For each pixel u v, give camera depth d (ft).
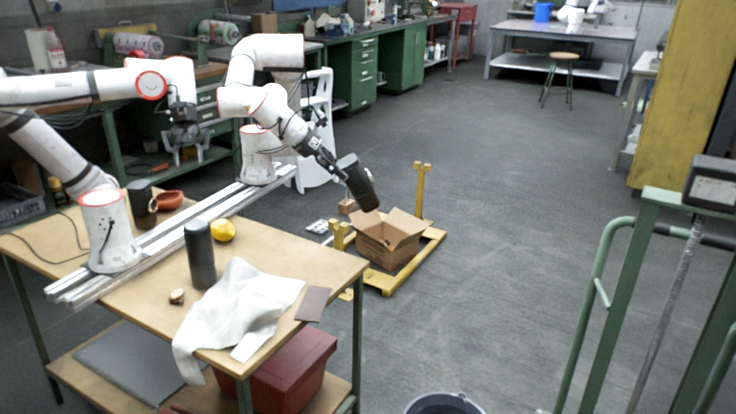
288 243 5.744
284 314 4.622
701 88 11.508
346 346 7.987
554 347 8.064
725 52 11.034
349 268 5.316
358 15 20.453
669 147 12.298
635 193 13.120
